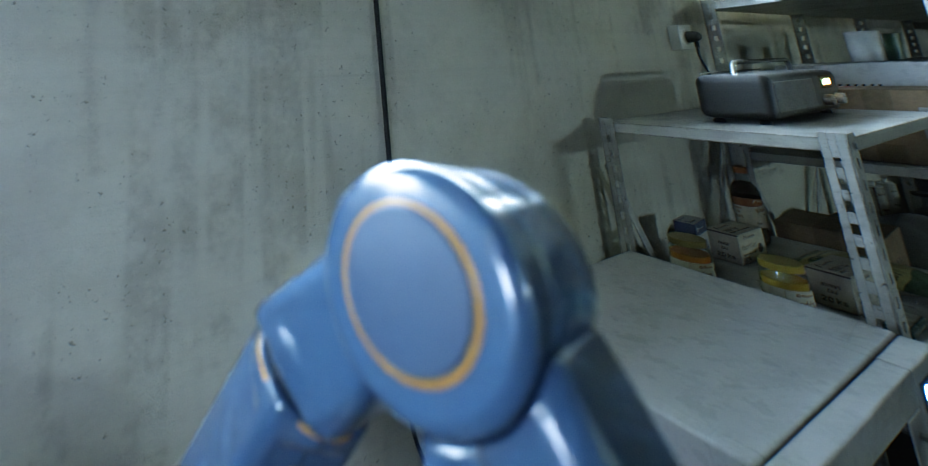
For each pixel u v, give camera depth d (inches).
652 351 24.22
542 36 45.22
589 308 7.06
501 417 5.44
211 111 29.25
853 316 34.37
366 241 7.33
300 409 7.92
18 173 24.10
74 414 23.13
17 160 24.19
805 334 25.12
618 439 5.35
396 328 6.51
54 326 23.48
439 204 6.72
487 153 38.95
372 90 35.03
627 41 51.61
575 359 5.89
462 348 5.83
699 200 51.65
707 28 57.78
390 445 30.09
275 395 8.28
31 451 22.12
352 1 35.87
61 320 23.66
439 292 6.22
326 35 34.19
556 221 7.73
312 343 8.14
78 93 26.10
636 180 47.29
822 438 18.37
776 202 59.37
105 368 24.08
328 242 8.06
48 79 25.57
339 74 34.02
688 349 24.26
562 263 6.80
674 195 49.72
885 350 23.59
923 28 106.56
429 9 39.29
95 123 26.18
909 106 44.43
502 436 5.56
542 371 5.61
